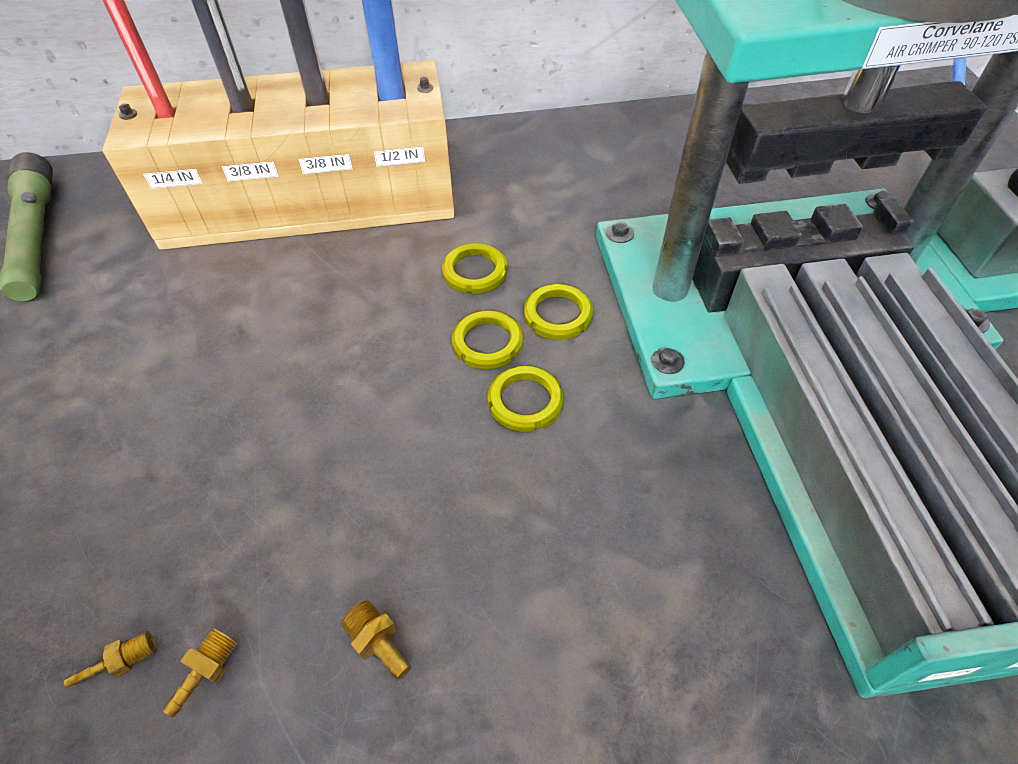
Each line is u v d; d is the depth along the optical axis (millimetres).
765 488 448
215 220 581
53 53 642
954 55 350
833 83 738
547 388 497
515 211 621
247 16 639
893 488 371
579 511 440
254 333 538
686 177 440
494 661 386
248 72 680
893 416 403
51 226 618
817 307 468
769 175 646
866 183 635
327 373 512
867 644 371
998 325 529
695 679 378
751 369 479
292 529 436
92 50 644
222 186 556
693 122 414
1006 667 350
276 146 535
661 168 655
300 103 552
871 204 587
